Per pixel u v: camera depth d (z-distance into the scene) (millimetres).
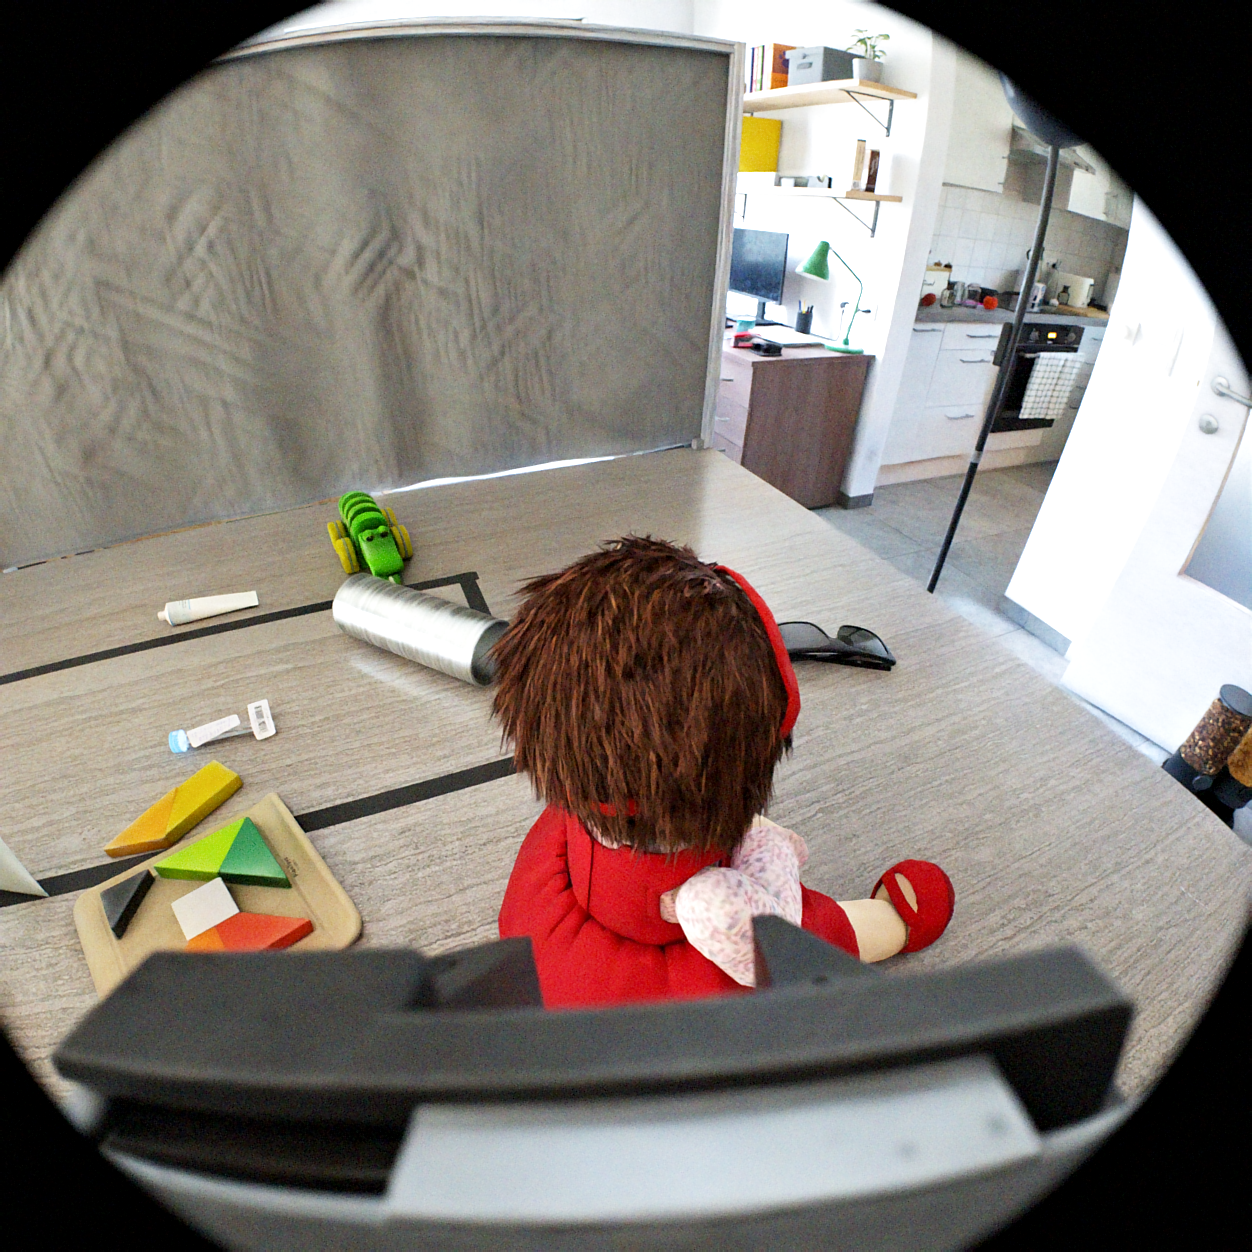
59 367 767
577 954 338
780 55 2303
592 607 239
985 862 485
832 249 2270
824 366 2503
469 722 619
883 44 1969
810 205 2664
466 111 781
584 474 1126
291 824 494
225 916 420
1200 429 1349
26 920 430
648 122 872
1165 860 473
